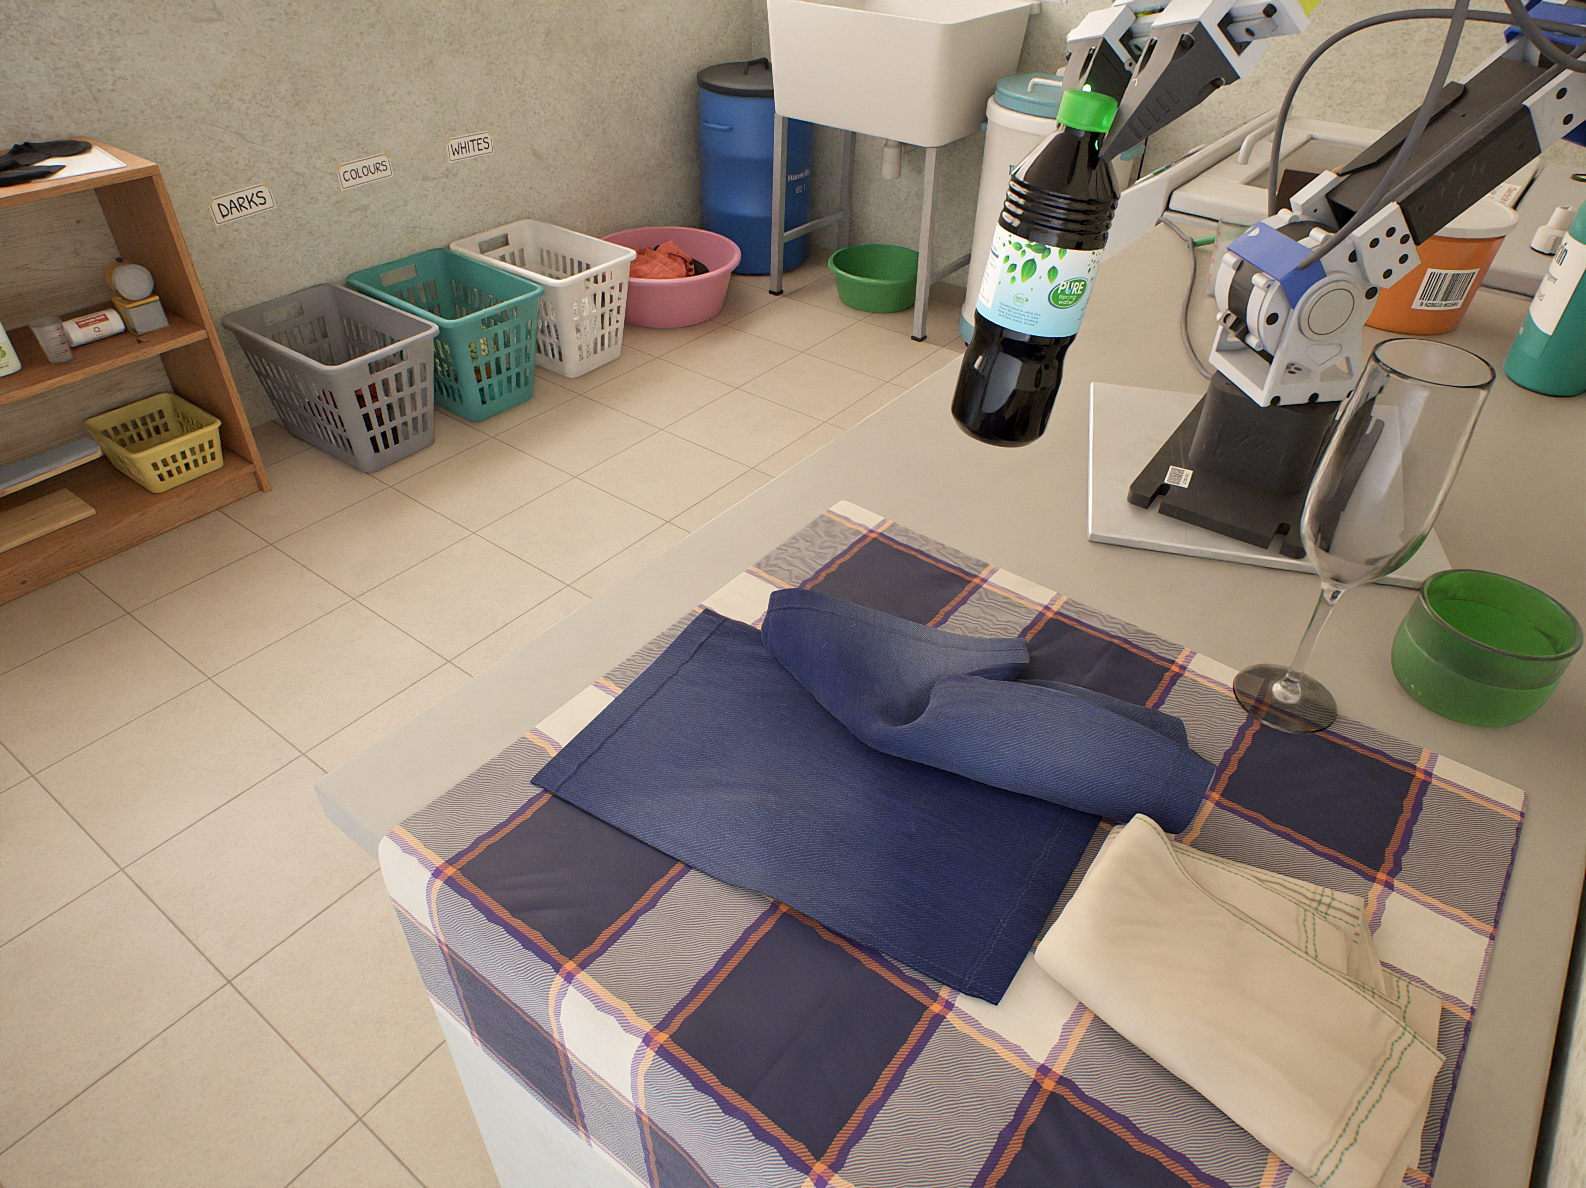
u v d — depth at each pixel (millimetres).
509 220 2955
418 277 2741
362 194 2570
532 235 2978
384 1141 1239
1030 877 497
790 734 570
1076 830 521
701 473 2459
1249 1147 403
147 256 2100
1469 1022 447
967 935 472
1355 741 579
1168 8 526
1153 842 481
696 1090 415
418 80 2570
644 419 2661
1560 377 913
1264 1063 410
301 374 2297
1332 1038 419
